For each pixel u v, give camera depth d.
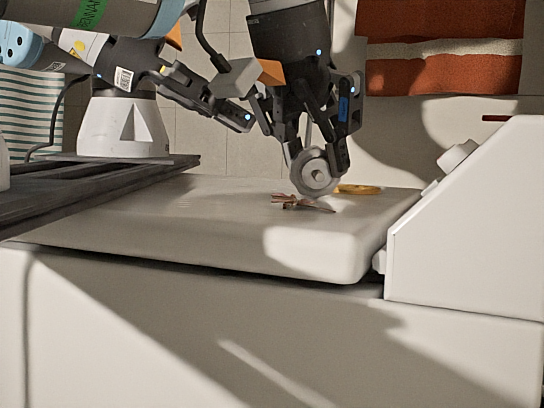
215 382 0.422
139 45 0.566
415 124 0.945
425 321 0.360
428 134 0.938
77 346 0.467
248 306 0.406
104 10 0.367
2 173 0.336
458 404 0.357
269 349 0.403
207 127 1.906
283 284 0.405
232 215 0.447
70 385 0.474
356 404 0.383
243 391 0.414
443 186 0.349
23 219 0.345
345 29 0.973
